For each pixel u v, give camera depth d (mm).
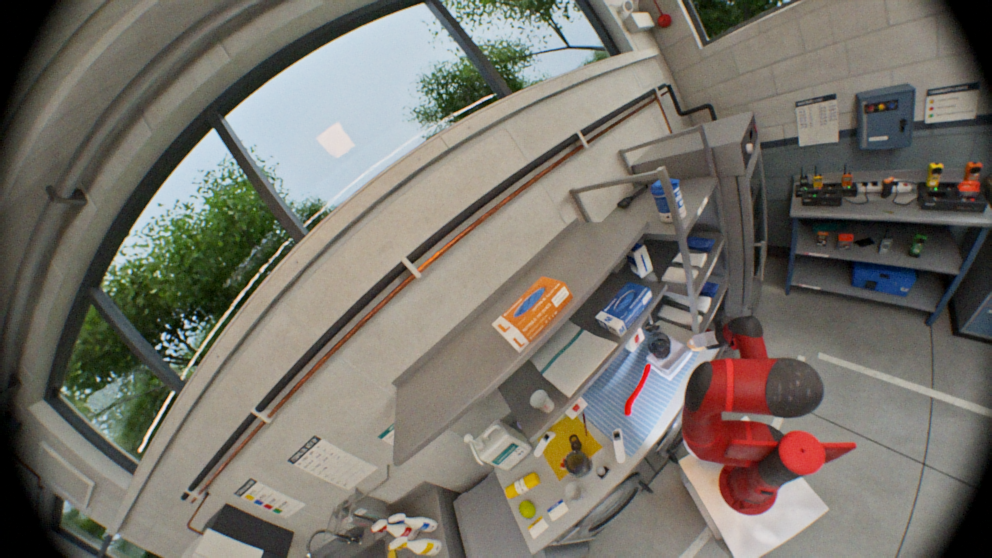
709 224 941
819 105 569
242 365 577
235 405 567
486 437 851
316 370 678
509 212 923
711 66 981
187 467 434
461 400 577
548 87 838
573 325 1006
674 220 640
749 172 667
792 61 556
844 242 660
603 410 890
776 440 293
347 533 834
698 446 391
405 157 727
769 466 225
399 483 941
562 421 968
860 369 504
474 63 869
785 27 464
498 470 917
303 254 612
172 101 298
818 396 151
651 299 823
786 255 1314
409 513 917
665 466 1029
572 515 591
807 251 893
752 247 801
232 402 560
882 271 484
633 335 785
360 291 748
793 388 179
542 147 926
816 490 377
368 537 742
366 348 787
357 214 666
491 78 883
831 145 629
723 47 826
